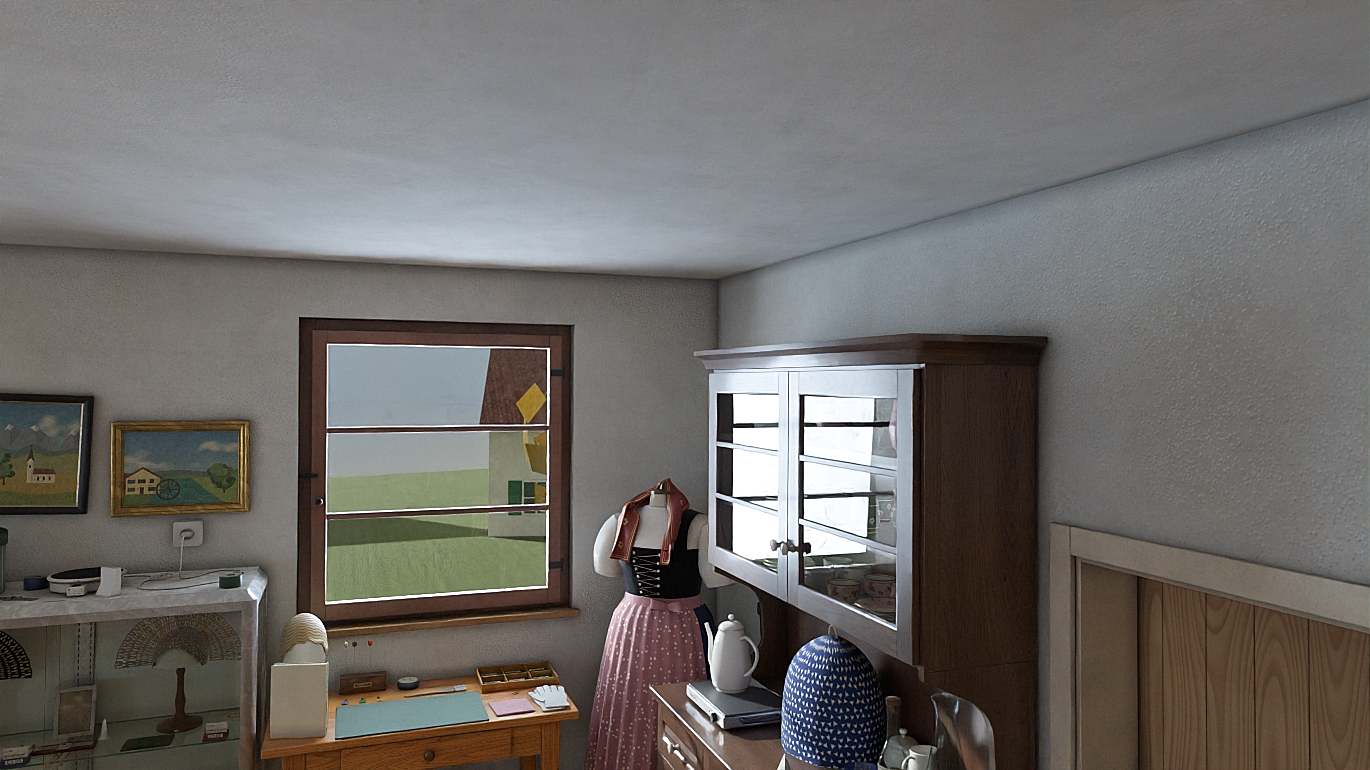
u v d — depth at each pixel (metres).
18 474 2.994
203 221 2.517
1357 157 1.417
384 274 3.377
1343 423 1.432
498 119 1.511
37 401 3.003
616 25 1.111
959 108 1.438
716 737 2.607
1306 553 1.485
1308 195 1.485
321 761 2.858
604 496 3.661
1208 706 1.833
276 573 3.260
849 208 2.255
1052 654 1.984
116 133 1.631
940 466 1.952
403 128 1.571
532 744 3.077
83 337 3.064
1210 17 1.089
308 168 1.875
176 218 2.476
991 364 1.995
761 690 2.862
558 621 3.600
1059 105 1.424
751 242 2.805
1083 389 1.924
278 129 1.588
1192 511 1.679
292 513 3.277
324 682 2.873
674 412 3.759
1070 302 1.959
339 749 2.875
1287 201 1.517
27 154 1.795
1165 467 1.733
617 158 1.765
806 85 1.329
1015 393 2.016
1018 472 2.019
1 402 2.974
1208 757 1.834
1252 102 1.414
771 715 2.690
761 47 1.180
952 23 1.102
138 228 2.648
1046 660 2.024
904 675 2.483
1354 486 1.417
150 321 3.127
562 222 2.475
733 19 1.091
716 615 3.825
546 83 1.327
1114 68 1.260
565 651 3.610
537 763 3.576
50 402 3.015
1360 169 1.413
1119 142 1.641
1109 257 1.861
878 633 2.068
